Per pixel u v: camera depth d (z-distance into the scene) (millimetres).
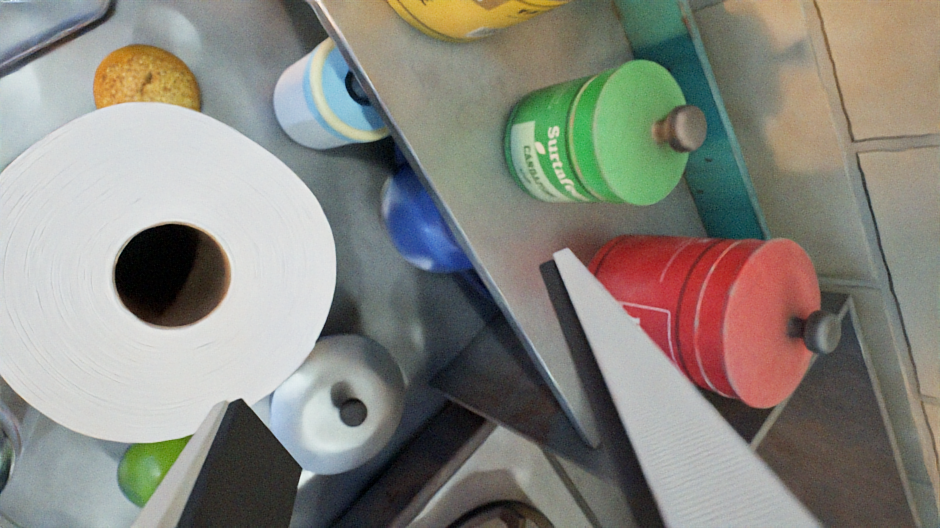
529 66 372
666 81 316
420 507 534
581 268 60
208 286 274
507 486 585
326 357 488
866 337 505
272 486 69
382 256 585
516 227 377
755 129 450
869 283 467
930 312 446
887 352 499
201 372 241
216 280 265
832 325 313
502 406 532
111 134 217
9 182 202
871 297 475
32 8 418
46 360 212
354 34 309
